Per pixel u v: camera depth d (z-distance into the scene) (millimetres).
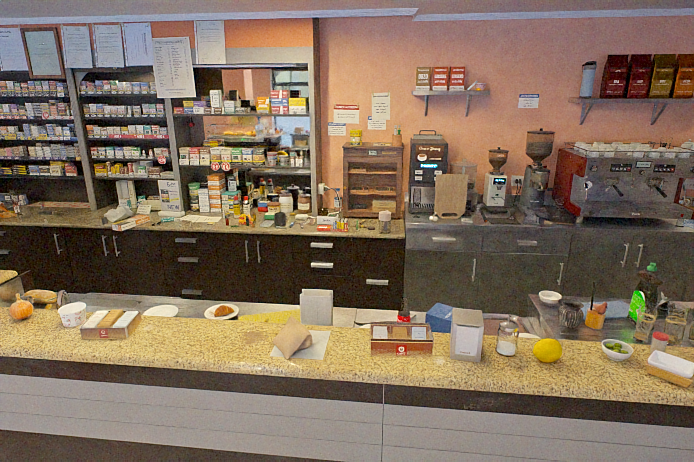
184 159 3622
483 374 1401
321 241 3276
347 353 1515
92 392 1610
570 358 1482
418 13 3256
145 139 3639
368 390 1451
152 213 3749
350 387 1456
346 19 3413
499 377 1386
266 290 3457
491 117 3504
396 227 3344
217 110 3475
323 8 3033
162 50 3348
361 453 1547
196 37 3289
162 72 3399
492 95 3453
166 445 1664
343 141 3701
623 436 1401
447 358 1485
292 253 3334
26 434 1734
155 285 3565
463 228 3142
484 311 3344
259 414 1549
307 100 3454
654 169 2950
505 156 3582
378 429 1507
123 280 3587
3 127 3773
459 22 3325
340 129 3673
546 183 3234
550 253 3147
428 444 1501
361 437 1526
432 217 3190
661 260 3068
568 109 3419
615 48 3254
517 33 3301
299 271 3372
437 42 3385
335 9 3074
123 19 3305
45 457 1761
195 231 3349
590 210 3052
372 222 3470
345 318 2069
